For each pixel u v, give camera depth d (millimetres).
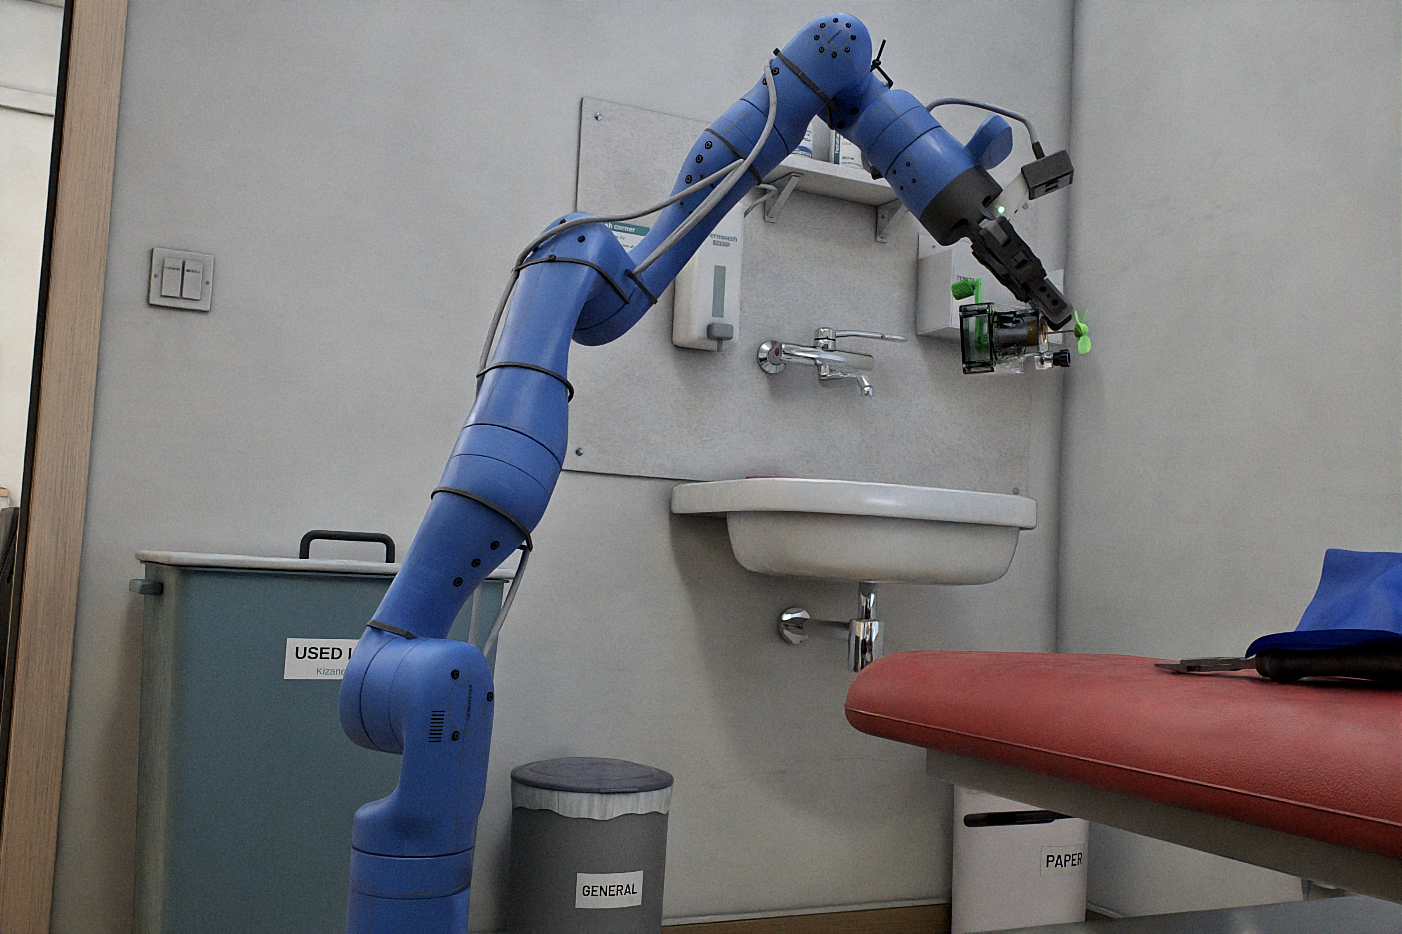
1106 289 2670
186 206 2016
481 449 1099
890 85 1297
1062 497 2738
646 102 2367
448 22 2212
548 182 2277
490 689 1043
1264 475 2289
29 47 6033
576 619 2263
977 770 990
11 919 1859
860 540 2051
